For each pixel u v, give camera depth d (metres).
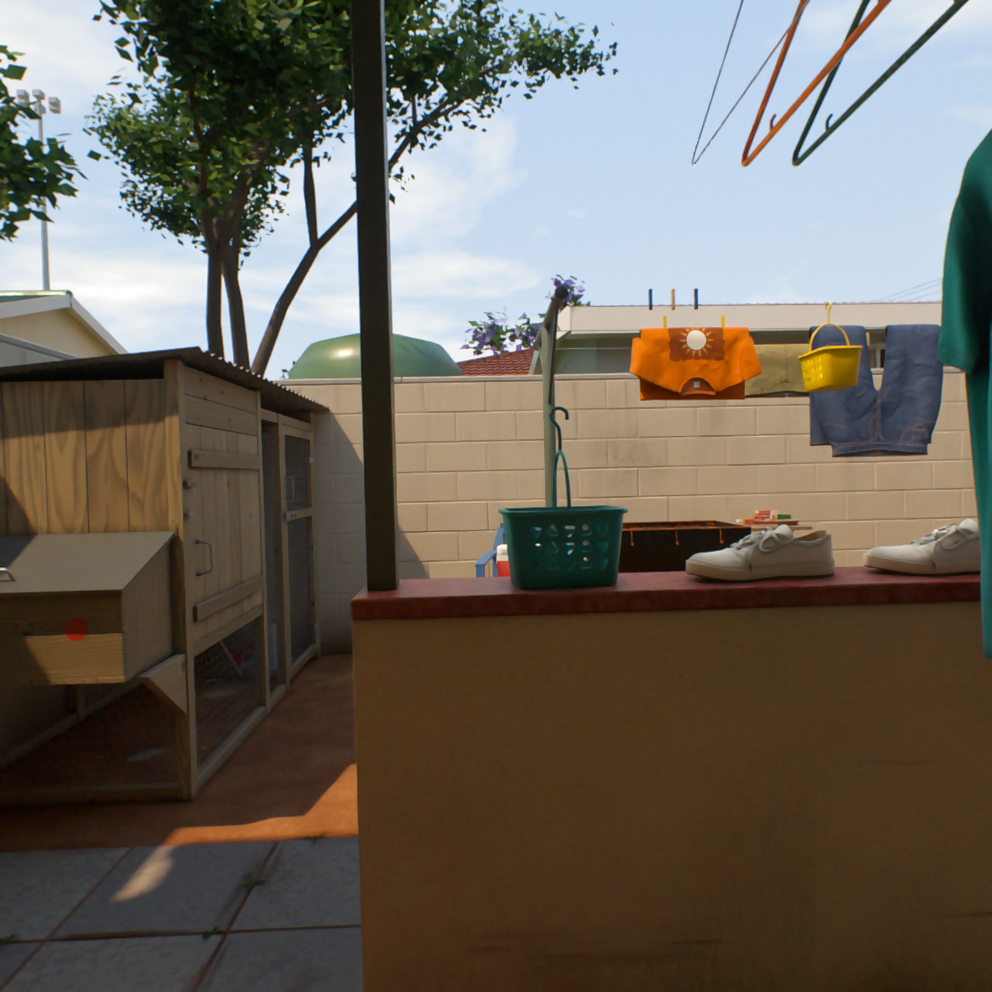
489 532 4.551
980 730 1.144
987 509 0.960
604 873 1.125
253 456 3.202
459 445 4.530
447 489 4.534
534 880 1.121
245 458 3.091
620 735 1.121
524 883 1.121
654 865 1.128
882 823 1.141
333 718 3.306
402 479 4.522
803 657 1.130
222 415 2.869
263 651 3.344
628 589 1.116
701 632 1.122
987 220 0.941
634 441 4.573
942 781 1.143
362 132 1.146
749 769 1.130
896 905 1.145
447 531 4.542
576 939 1.126
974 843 1.148
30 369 2.391
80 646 2.116
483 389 4.527
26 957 1.672
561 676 1.115
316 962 1.629
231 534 2.942
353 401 4.499
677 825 1.128
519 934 1.122
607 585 1.153
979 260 0.951
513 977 1.123
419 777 1.110
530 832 1.119
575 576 1.143
